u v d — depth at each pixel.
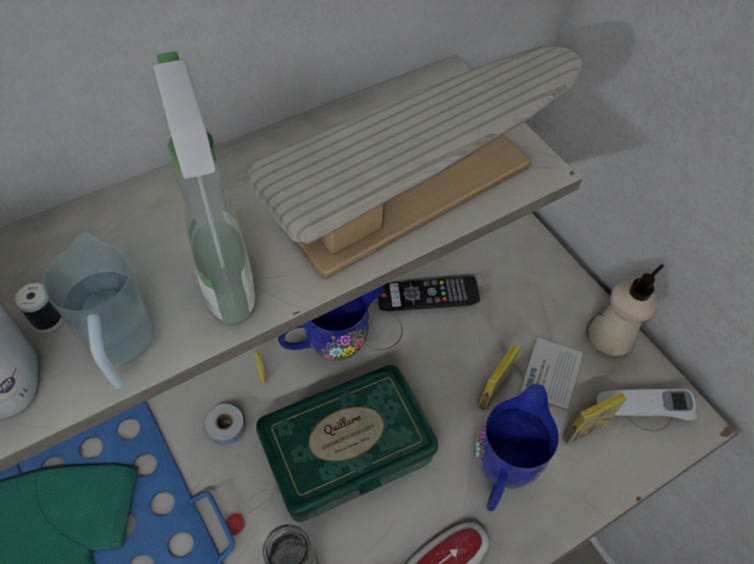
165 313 0.684
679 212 0.958
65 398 0.630
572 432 0.973
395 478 0.956
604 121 1.011
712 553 1.233
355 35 0.806
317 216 0.625
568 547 0.921
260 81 0.781
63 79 0.652
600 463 0.988
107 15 0.628
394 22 0.824
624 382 1.062
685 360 1.077
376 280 0.717
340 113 0.853
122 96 0.700
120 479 0.944
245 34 0.723
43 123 0.675
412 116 0.701
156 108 0.733
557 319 1.122
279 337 0.997
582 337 1.104
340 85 0.854
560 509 0.949
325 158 0.664
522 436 0.983
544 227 1.229
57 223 0.743
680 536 1.301
